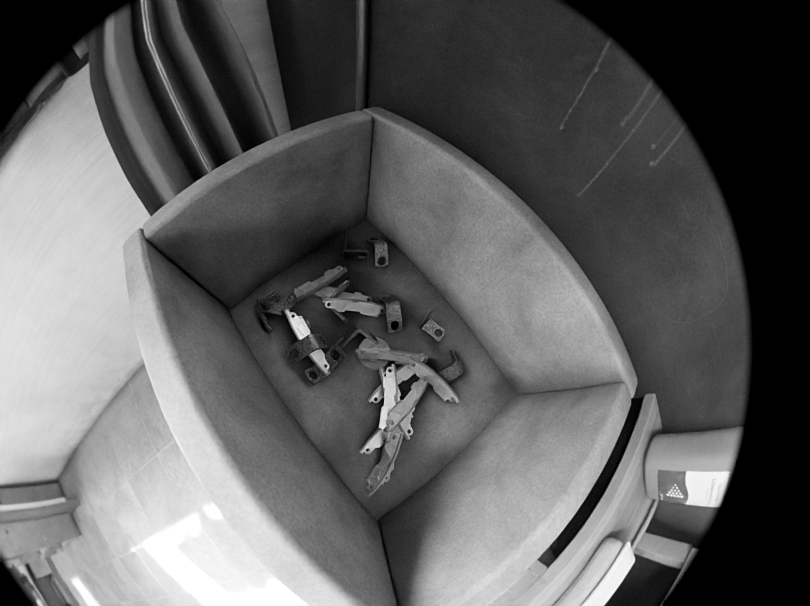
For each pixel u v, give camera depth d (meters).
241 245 0.278
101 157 0.182
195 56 0.078
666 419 0.087
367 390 0.345
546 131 0.100
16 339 0.189
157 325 0.141
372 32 0.112
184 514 0.624
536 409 0.244
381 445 0.311
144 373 0.756
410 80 0.158
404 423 0.311
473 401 0.337
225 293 0.334
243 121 0.229
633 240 0.086
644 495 0.073
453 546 0.154
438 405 0.338
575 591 0.053
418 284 0.385
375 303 0.355
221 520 0.627
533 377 0.273
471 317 0.338
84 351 0.465
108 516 0.576
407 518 0.250
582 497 0.103
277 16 0.118
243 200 0.220
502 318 0.275
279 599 0.541
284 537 0.110
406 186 0.268
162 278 0.176
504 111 0.117
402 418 0.299
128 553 0.532
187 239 0.209
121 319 0.536
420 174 0.233
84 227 0.257
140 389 0.740
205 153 0.212
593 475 0.106
